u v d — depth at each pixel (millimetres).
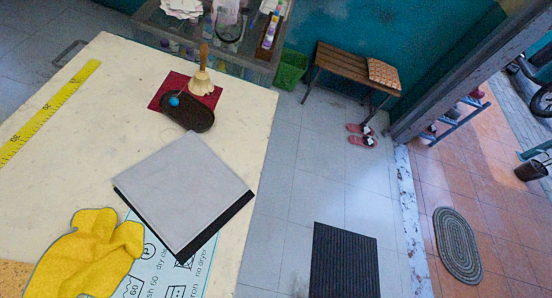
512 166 2734
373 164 2142
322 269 1549
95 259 491
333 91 2274
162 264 541
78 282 459
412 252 1802
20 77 1624
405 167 2233
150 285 516
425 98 1971
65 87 687
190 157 684
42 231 512
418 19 1874
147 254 542
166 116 734
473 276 1847
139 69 794
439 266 1813
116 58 790
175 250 559
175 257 553
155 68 815
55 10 1992
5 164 554
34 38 1804
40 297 459
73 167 590
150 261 537
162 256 548
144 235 557
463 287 1783
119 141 654
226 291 551
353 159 2104
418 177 2222
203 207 626
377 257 1700
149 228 567
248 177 710
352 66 2036
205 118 764
